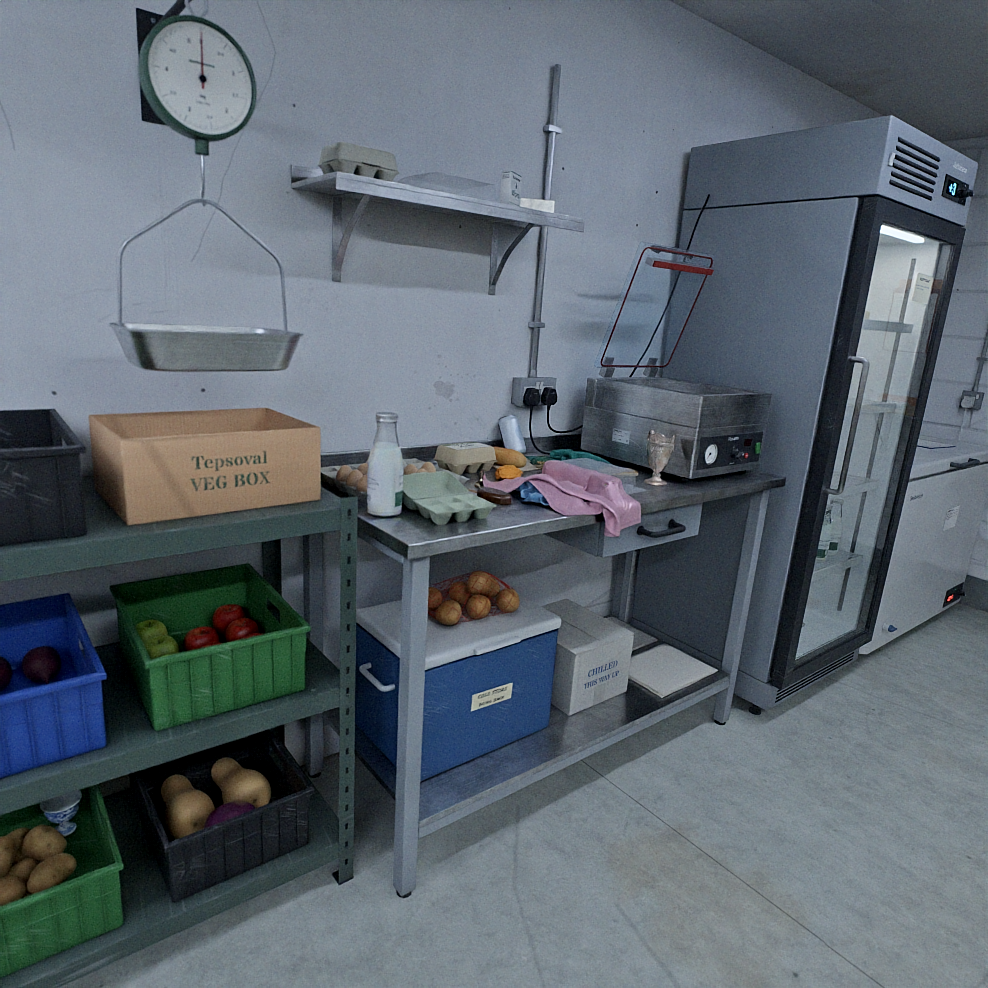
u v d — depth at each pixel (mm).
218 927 1452
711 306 2312
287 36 1482
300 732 1952
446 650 1606
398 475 1421
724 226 2240
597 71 2022
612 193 2178
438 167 1782
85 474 1452
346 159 1432
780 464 2180
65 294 1350
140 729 1263
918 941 1530
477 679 1682
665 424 1957
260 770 1760
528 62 1870
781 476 2108
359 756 1740
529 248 2030
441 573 2130
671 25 2157
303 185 1512
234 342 1184
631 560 2598
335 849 1550
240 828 1417
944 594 3252
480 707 1713
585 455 2030
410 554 1286
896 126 1841
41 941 1216
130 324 1263
